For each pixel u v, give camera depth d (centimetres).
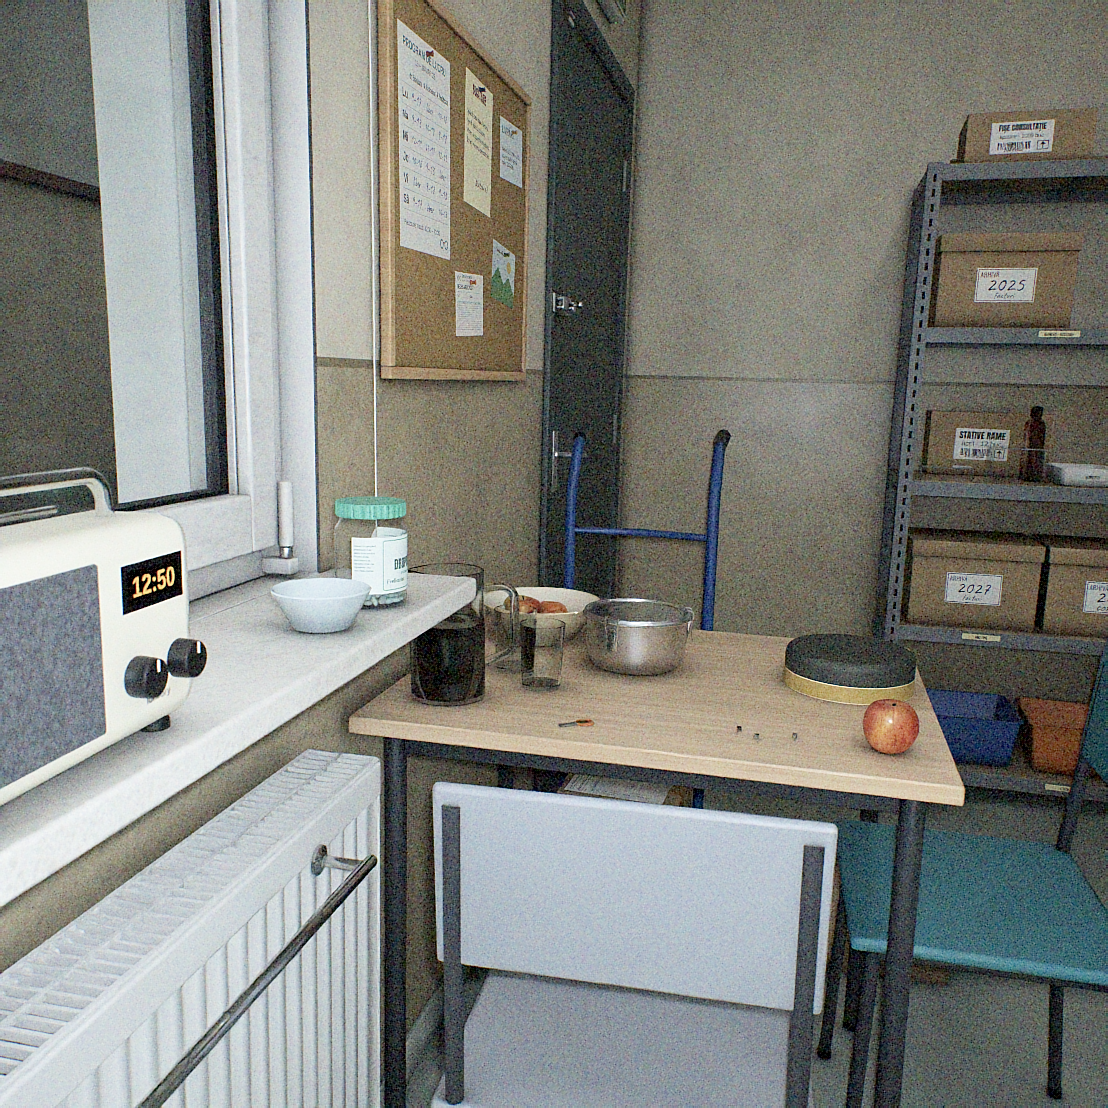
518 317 204.6
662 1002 122.9
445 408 170.0
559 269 239.8
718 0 313.3
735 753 127.7
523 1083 108.4
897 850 126.8
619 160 301.7
